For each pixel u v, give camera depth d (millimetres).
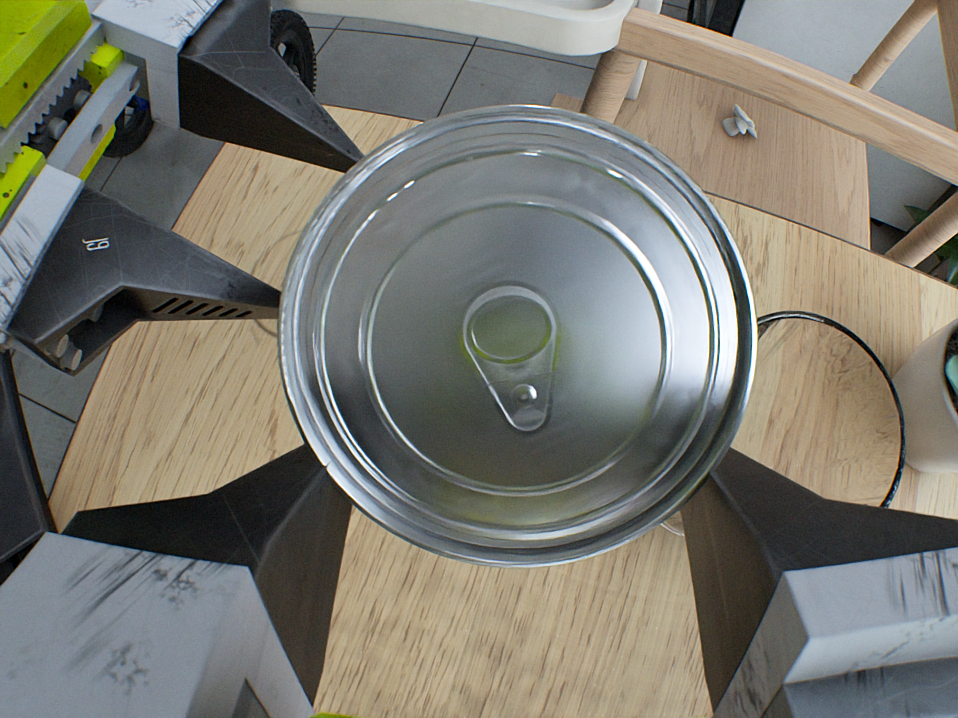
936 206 1093
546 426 104
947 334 250
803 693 60
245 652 66
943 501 282
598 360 100
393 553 278
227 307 133
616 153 89
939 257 806
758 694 69
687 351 98
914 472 289
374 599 269
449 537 112
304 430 103
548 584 273
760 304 328
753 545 77
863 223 569
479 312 98
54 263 104
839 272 337
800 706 59
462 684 254
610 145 89
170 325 322
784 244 343
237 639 64
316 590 95
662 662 257
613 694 252
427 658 259
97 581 65
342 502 114
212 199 355
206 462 293
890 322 324
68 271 105
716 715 83
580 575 274
